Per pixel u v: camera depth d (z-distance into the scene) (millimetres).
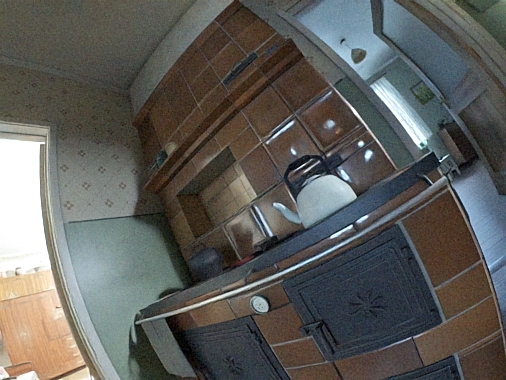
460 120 1242
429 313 313
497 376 189
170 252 1303
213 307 609
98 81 1465
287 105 929
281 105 946
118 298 863
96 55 1246
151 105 1453
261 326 523
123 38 1269
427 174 332
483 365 222
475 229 1081
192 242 1248
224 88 1107
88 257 851
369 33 2540
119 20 1111
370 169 761
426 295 327
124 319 821
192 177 1232
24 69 850
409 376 319
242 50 1052
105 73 1447
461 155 2649
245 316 554
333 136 834
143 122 1528
